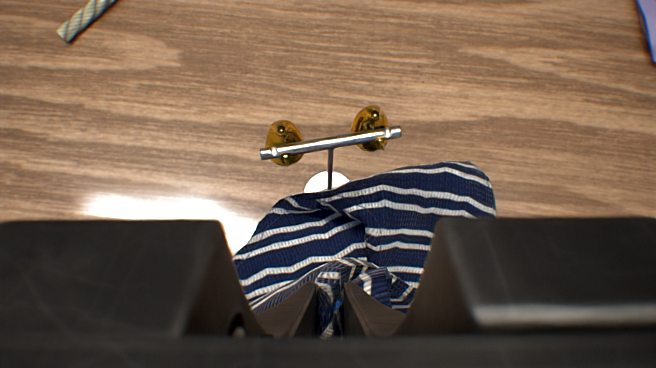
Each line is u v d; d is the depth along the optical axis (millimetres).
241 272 263
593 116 296
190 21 313
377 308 103
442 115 296
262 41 309
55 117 295
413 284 261
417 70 304
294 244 267
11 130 293
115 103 298
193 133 293
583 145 291
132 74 303
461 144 291
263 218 269
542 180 286
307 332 112
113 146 291
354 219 252
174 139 292
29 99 298
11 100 298
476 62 305
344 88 301
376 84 301
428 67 304
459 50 308
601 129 294
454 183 262
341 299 152
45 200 282
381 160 289
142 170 287
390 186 253
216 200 282
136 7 315
